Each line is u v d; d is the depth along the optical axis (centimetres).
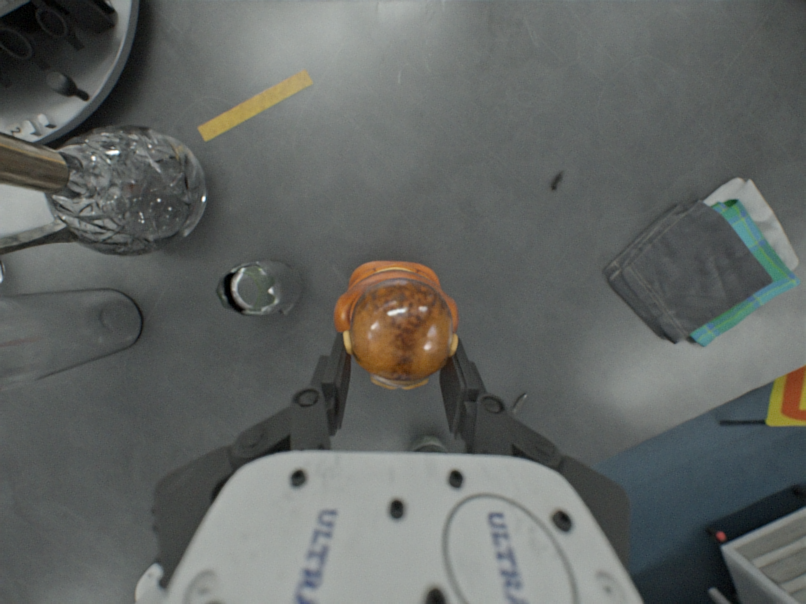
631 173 39.7
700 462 143.6
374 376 12.7
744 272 38.9
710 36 37.8
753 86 38.8
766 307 43.2
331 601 5.2
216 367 41.0
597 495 9.1
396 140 37.9
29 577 44.1
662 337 42.9
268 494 7.0
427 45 36.6
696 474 144.4
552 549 6.3
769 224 39.9
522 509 7.0
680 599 154.3
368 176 38.4
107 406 41.1
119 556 44.3
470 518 6.7
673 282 40.4
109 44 32.6
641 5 36.9
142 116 36.3
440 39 36.5
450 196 39.1
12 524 42.9
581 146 39.0
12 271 38.1
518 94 37.8
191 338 40.3
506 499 7.2
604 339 42.8
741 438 142.7
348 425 43.0
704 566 152.0
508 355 42.5
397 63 36.7
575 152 39.0
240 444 9.4
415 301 11.5
